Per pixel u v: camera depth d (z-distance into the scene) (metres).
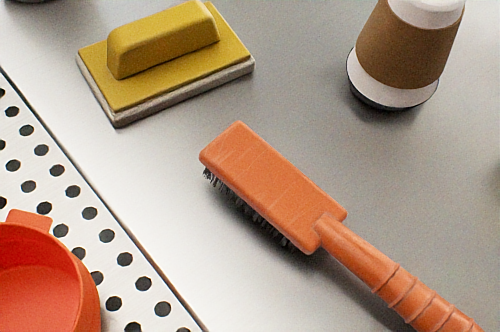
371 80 0.446
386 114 0.469
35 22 0.498
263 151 0.395
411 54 0.413
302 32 0.507
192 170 0.436
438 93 0.483
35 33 0.492
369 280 0.367
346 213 0.388
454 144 0.459
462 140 0.461
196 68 0.457
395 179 0.441
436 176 0.444
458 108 0.476
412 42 0.405
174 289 0.391
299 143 0.452
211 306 0.387
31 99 0.459
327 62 0.493
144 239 0.407
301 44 0.501
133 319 0.380
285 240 0.398
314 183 0.393
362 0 0.530
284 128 0.458
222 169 0.386
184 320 0.382
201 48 0.467
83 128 0.449
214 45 0.470
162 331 0.377
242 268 0.400
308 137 0.455
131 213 0.416
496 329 0.389
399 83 0.436
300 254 0.408
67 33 0.494
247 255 0.405
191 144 0.447
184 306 0.387
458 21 0.402
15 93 0.462
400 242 0.416
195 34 0.449
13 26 0.494
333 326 0.384
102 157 0.437
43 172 0.429
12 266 0.390
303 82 0.481
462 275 0.406
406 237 0.418
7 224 0.342
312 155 0.447
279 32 0.506
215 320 0.382
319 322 0.385
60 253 0.372
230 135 0.396
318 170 0.441
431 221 0.425
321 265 0.404
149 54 0.440
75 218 0.413
